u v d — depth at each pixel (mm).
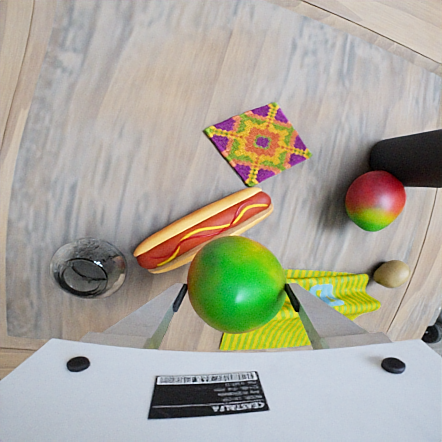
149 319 107
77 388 51
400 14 288
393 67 309
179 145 263
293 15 265
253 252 157
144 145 255
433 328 1357
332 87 291
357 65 295
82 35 219
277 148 281
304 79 281
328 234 320
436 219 355
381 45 297
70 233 250
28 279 246
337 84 292
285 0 254
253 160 277
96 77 231
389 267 320
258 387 53
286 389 52
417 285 368
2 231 231
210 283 134
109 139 246
